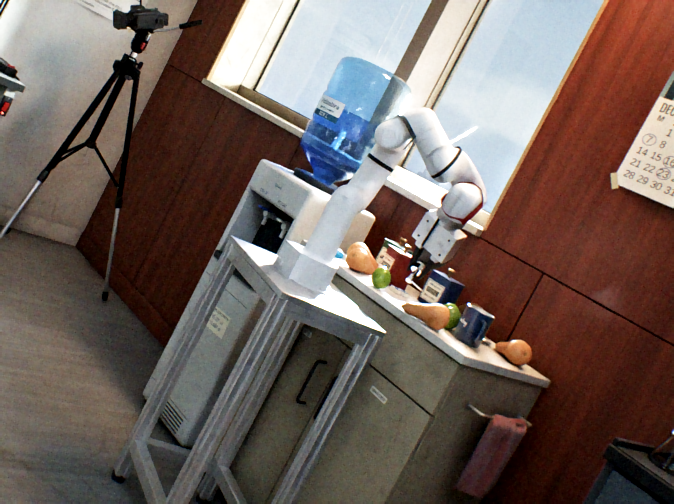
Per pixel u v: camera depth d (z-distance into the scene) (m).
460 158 2.140
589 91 2.532
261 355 2.024
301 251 2.191
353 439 2.227
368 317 2.200
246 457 2.484
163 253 3.845
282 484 2.174
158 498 2.137
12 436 2.361
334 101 2.784
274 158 3.490
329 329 2.069
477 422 2.198
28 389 2.669
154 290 3.806
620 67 2.483
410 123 2.154
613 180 2.386
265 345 2.021
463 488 2.131
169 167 4.030
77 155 4.261
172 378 2.376
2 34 3.856
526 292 2.474
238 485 2.473
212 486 2.503
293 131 3.422
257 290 2.110
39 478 2.228
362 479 2.167
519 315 2.468
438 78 3.291
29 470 2.241
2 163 4.064
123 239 4.123
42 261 3.929
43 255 4.021
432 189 3.089
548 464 2.269
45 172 3.512
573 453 2.230
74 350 3.133
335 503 2.204
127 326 3.650
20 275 3.612
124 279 3.987
